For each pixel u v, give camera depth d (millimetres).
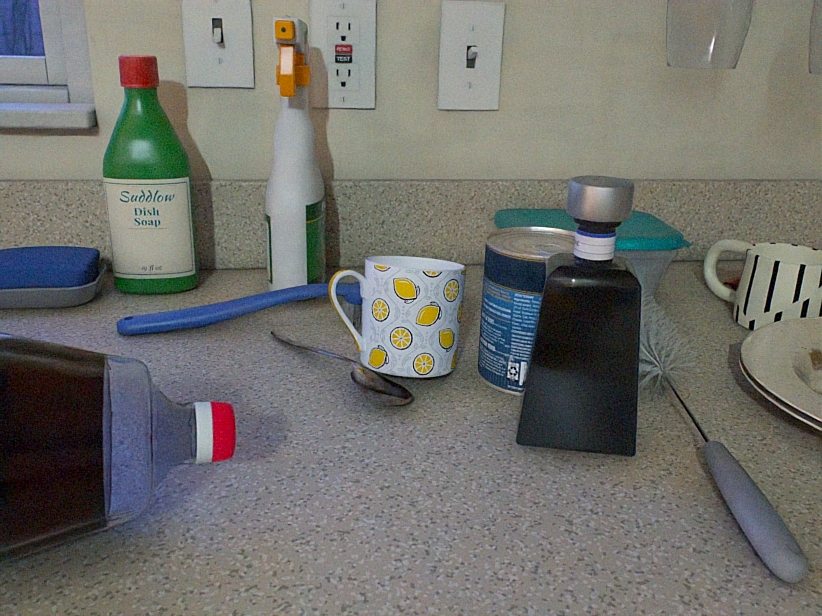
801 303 709
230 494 461
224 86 817
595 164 916
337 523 438
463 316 754
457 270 589
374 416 558
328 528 433
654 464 507
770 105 924
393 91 851
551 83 875
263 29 808
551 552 419
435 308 582
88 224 830
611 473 496
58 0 809
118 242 765
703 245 953
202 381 603
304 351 664
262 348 667
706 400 598
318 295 707
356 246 885
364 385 593
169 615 367
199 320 688
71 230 829
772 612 381
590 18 856
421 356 587
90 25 782
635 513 455
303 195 744
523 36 852
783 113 931
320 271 790
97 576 391
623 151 916
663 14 867
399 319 581
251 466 491
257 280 840
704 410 582
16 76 864
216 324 716
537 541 428
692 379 633
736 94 913
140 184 744
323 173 870
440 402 582
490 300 592
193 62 804
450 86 853
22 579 387
